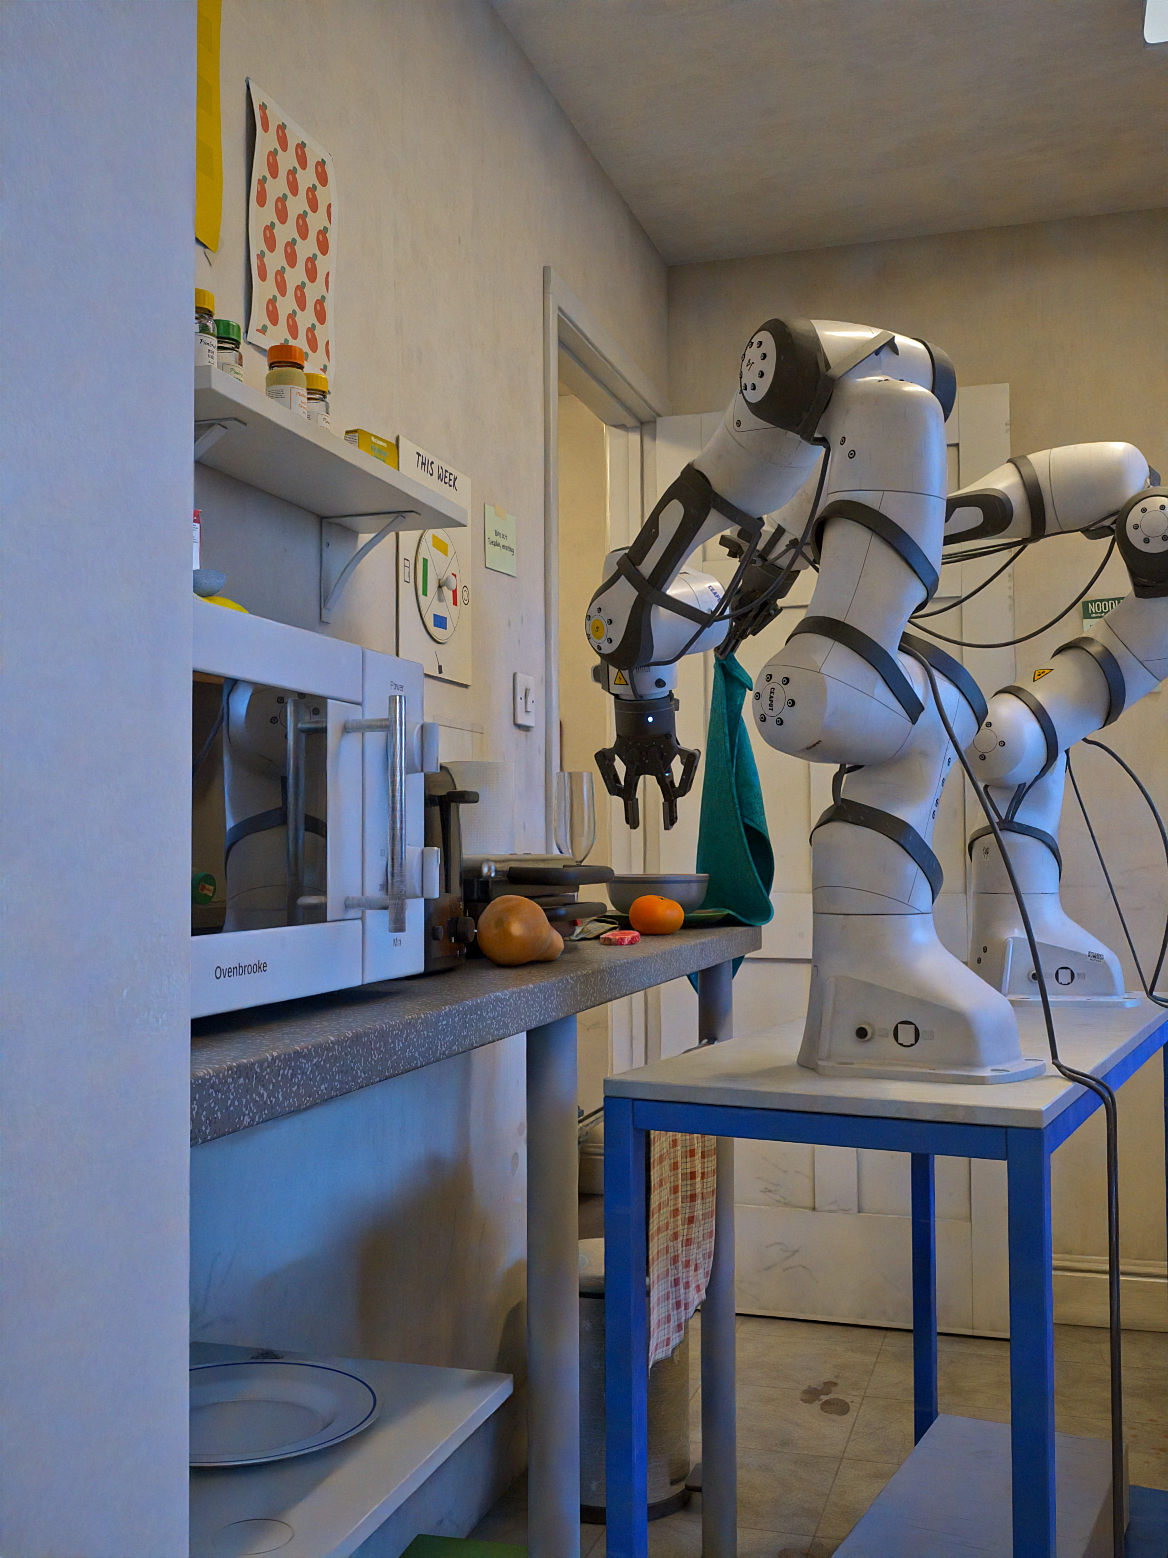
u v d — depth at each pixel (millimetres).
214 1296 1617
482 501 2423
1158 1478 2471
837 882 1401
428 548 2185
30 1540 596
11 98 600
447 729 2246
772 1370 2999
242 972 934
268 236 1765
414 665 1195
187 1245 707
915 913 1416
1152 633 1893
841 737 1365
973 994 1351
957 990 1349
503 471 2519
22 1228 595
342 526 1943
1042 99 2835
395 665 1160
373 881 1116
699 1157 2042
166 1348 689
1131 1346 3126
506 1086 2480
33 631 608
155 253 696
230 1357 1517
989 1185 3182
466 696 2343
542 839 2676
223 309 1671
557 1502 1457
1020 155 3066
